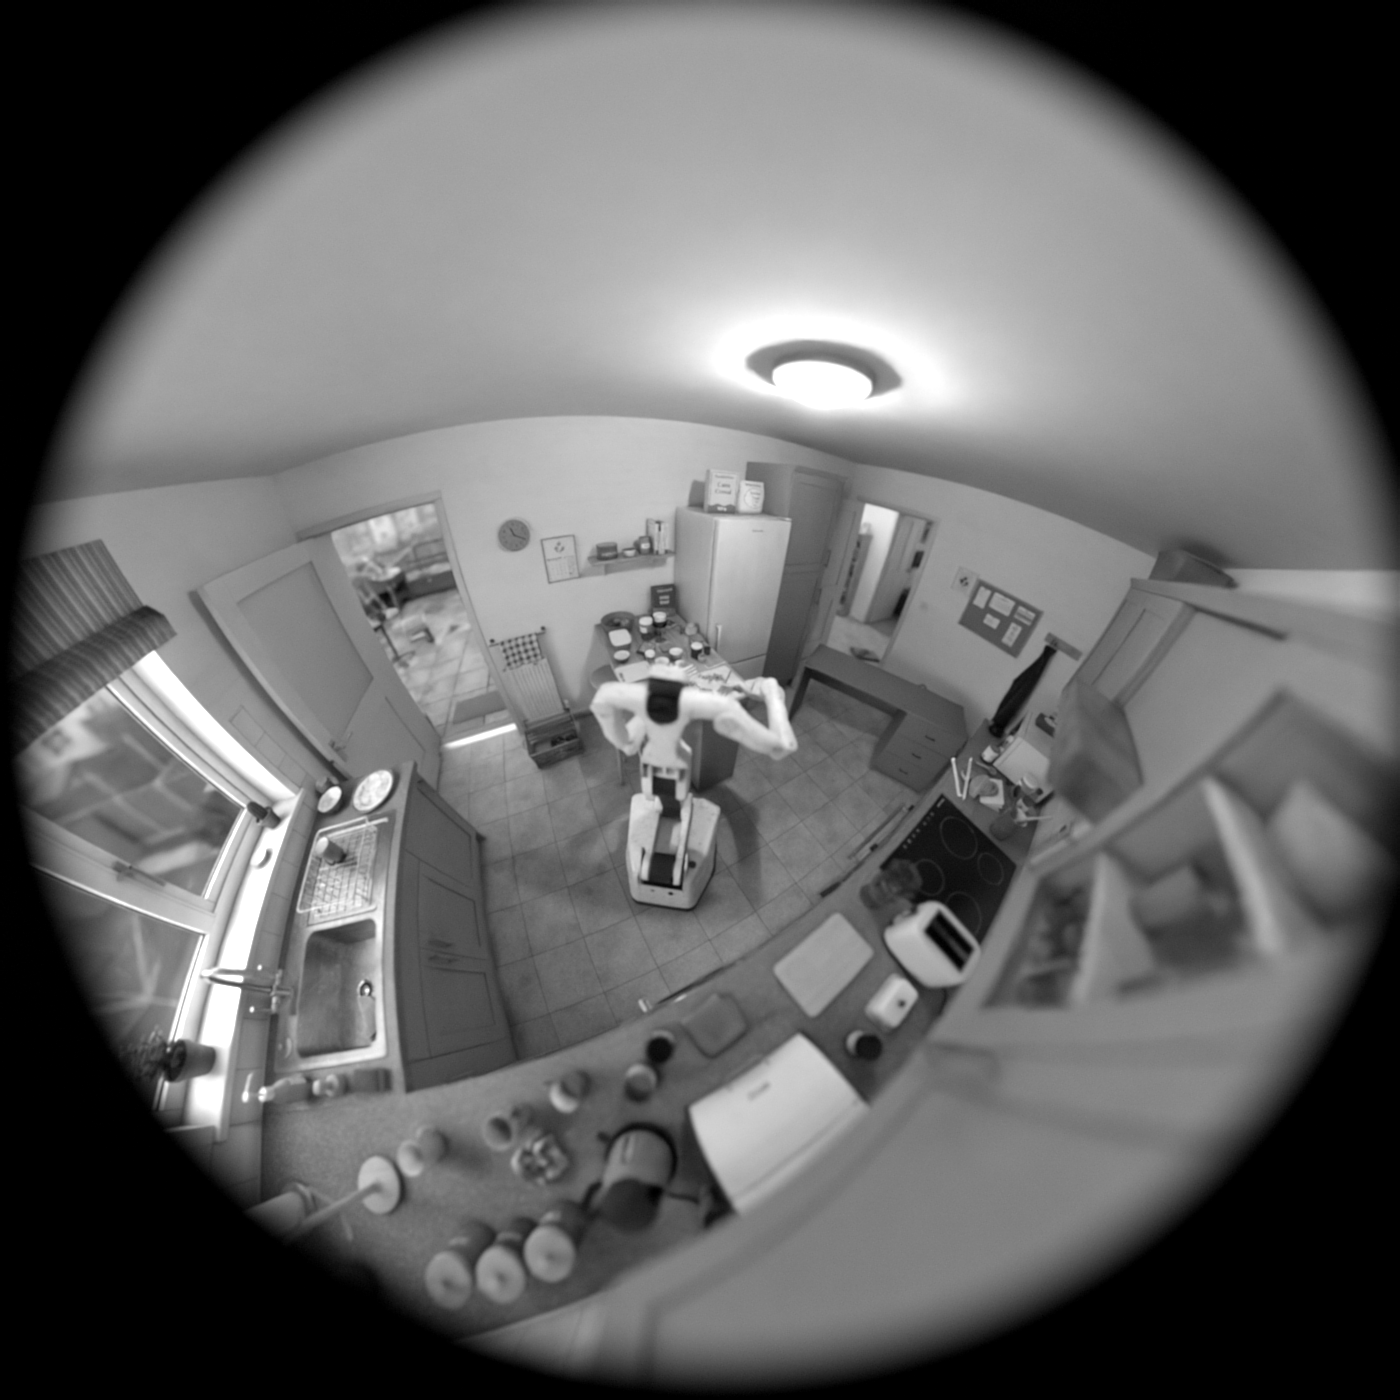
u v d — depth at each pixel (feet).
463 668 9.886
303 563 2.390
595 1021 3.023
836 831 6.349
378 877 2.048
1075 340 0.458
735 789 7.186
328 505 2.527
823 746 8.513
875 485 8.227
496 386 2.129
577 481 5.126
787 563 7.095
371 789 2.853
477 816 5.586
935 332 0.944
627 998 3.422
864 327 1.140
